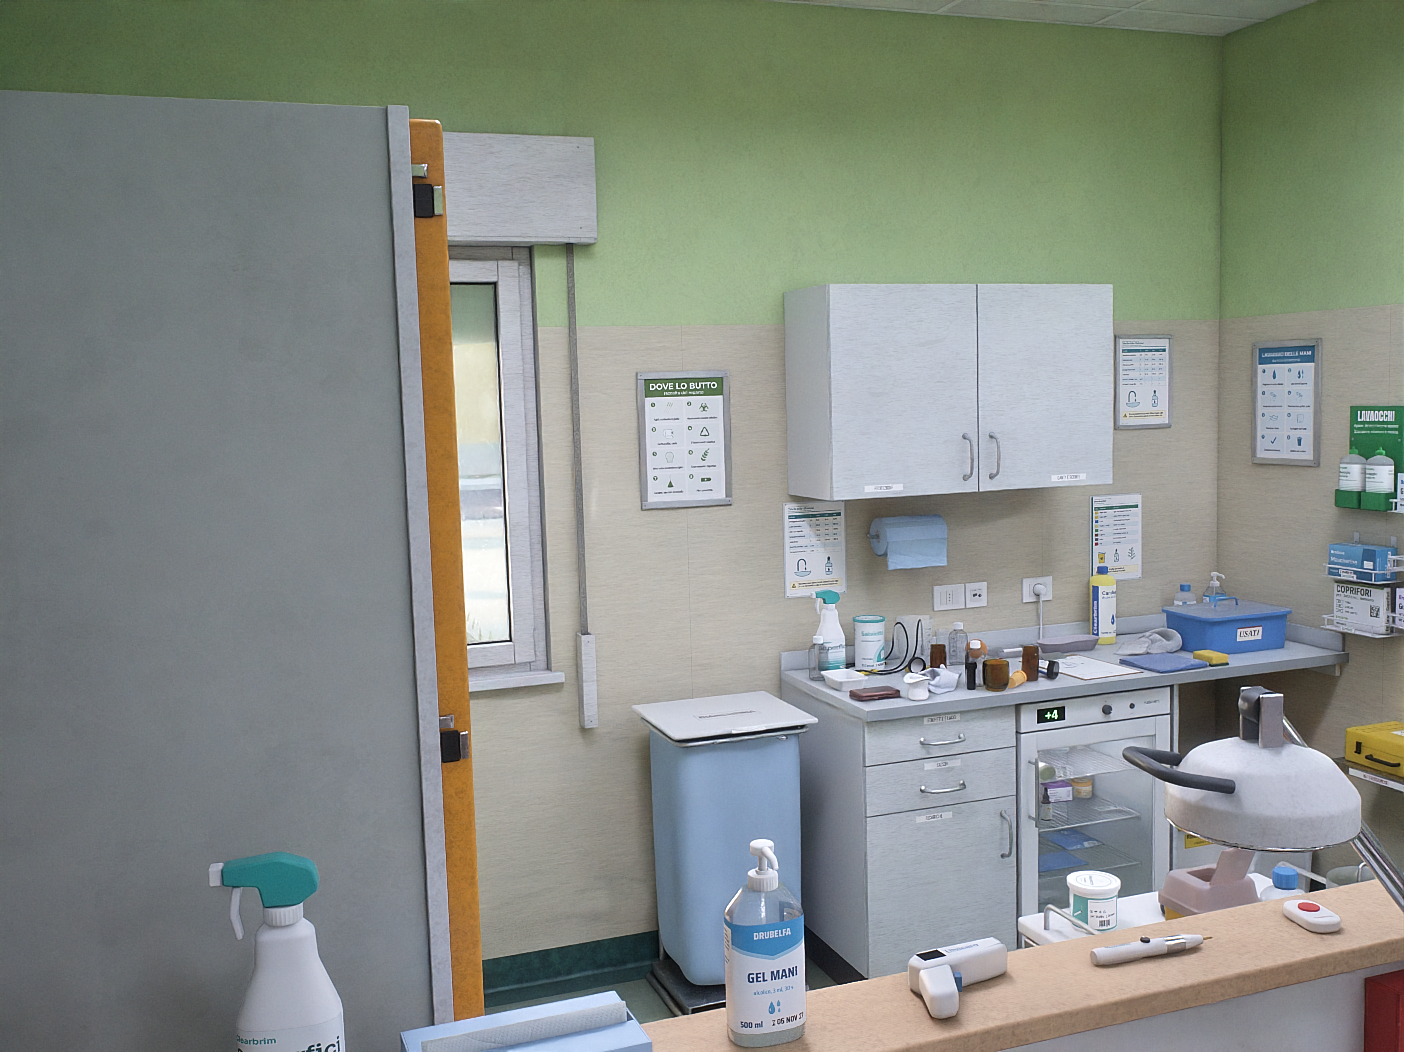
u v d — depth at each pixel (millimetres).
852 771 3874
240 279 1318
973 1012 1460
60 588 1286
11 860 1291
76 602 1292
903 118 4316
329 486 1364
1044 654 4376
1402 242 4058
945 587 4503
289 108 1320
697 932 3807
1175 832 4195
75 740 1302
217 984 1367
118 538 1300
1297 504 4514
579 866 4148
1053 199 4534
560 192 3865
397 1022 1435
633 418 4086
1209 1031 1606
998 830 3968
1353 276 4238
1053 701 3995
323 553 1367
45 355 1264
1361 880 2144
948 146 4380
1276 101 4494
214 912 1360
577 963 4172
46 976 1310
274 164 1320
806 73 4188
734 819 3823
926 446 4071
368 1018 1424
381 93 3755
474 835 1461
